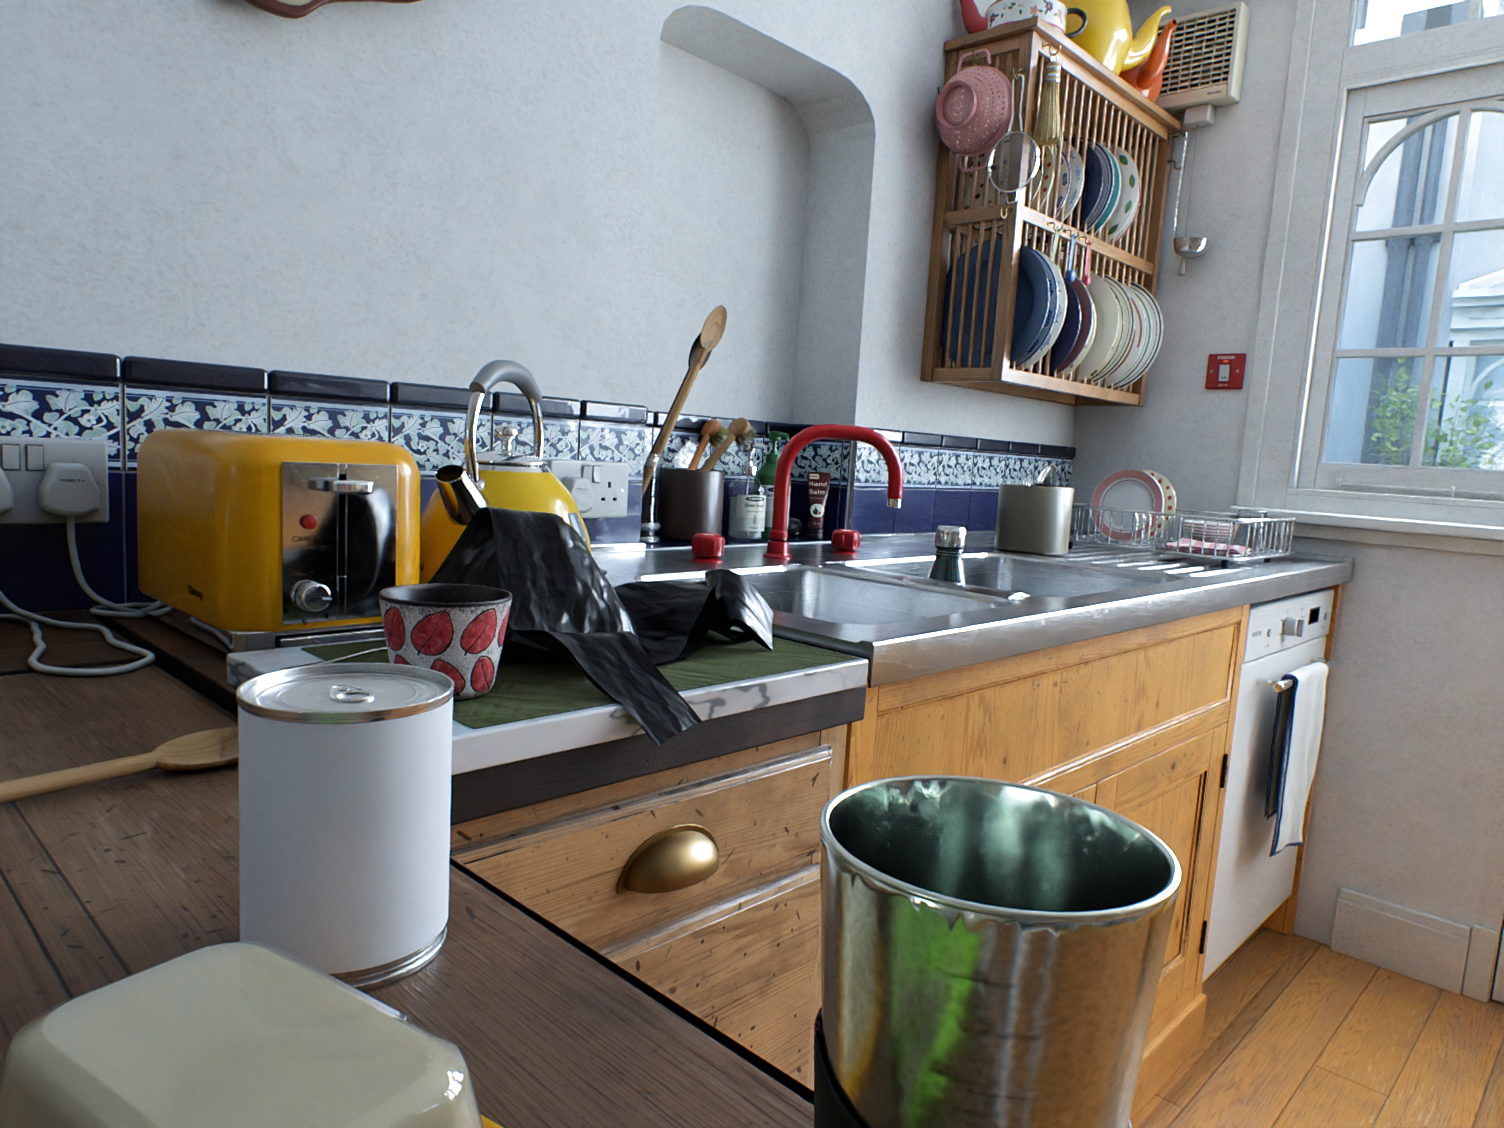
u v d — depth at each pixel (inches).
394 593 27.35
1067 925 6.92
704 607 34.78
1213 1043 73.48
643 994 15.10
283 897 14.31
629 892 28.86
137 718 27.15
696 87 70.31
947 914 7.06
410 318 50.32
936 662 38.96
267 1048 10.45
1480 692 81.41
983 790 9.77
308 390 46.51
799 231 79.96
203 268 43.21
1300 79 87.95
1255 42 90.79
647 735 28.22
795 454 62.69
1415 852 85.15
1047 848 9.52
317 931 14.36
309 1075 10.05
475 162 51.77
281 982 11.69
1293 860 89.53
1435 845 84.11
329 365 47.68
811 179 79.65
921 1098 7.41
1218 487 94.92
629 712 27.05
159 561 37.03
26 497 38.30
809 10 68.16
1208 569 76.53
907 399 82.45
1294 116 88.42
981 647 41.38
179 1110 9.44
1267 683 73.50
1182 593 57.50
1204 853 69.45
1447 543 81.95
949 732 42.45
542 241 55.29
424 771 14.99
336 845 14.24
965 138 77.07
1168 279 97.27
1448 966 83.18
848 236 77.31
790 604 59.66
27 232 38.60
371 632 35.68
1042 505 77.18
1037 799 9.59
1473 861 82.29
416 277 50.26
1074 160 82.51
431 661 25.62
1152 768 59.92
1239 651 69.16
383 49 47.58
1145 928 7.21
